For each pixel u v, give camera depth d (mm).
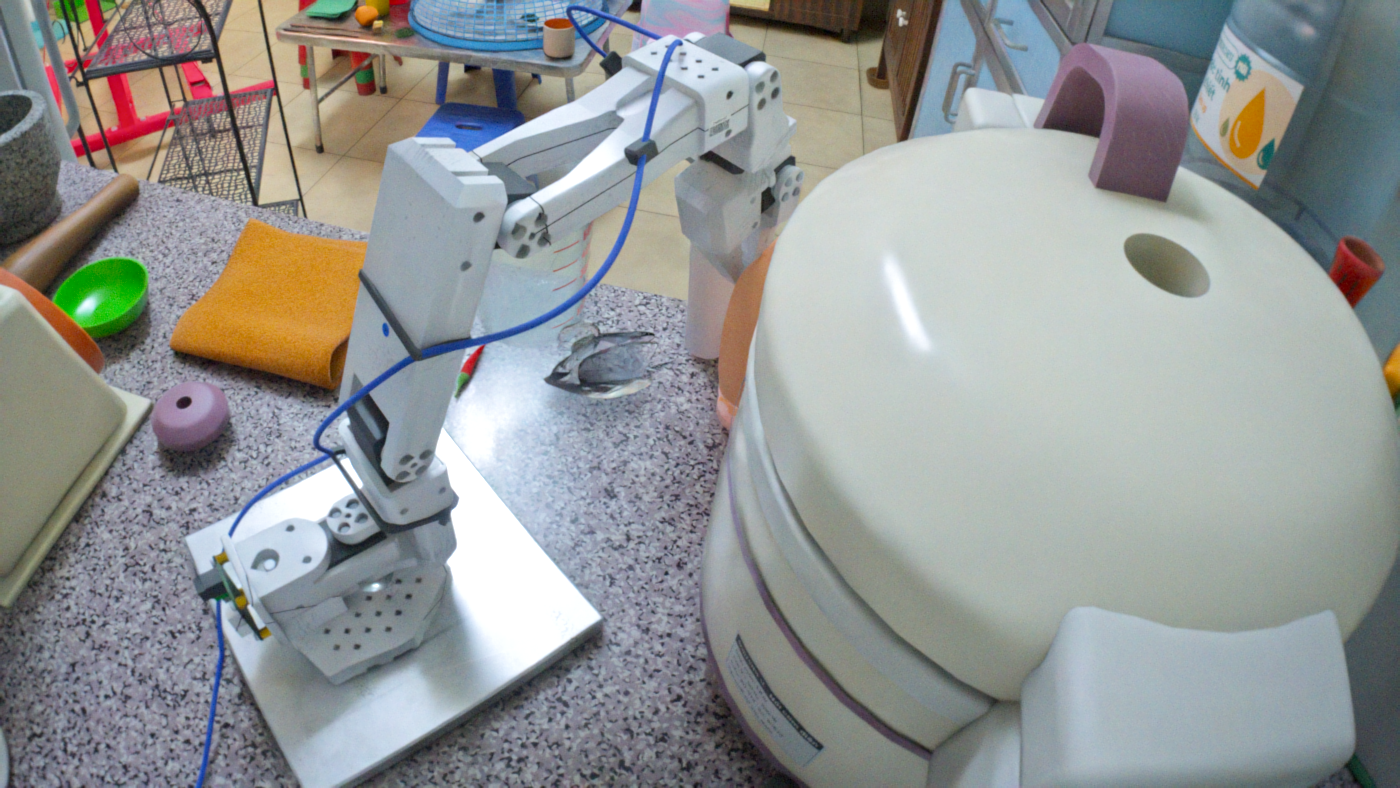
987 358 189
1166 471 152
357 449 332
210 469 456
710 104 318
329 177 2248
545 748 323
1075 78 294
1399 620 207
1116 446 161
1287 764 92
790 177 406
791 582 228
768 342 241
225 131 1619
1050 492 159
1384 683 204
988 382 184
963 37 1513
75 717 305
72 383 420
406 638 344
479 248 273
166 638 355
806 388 214
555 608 375
